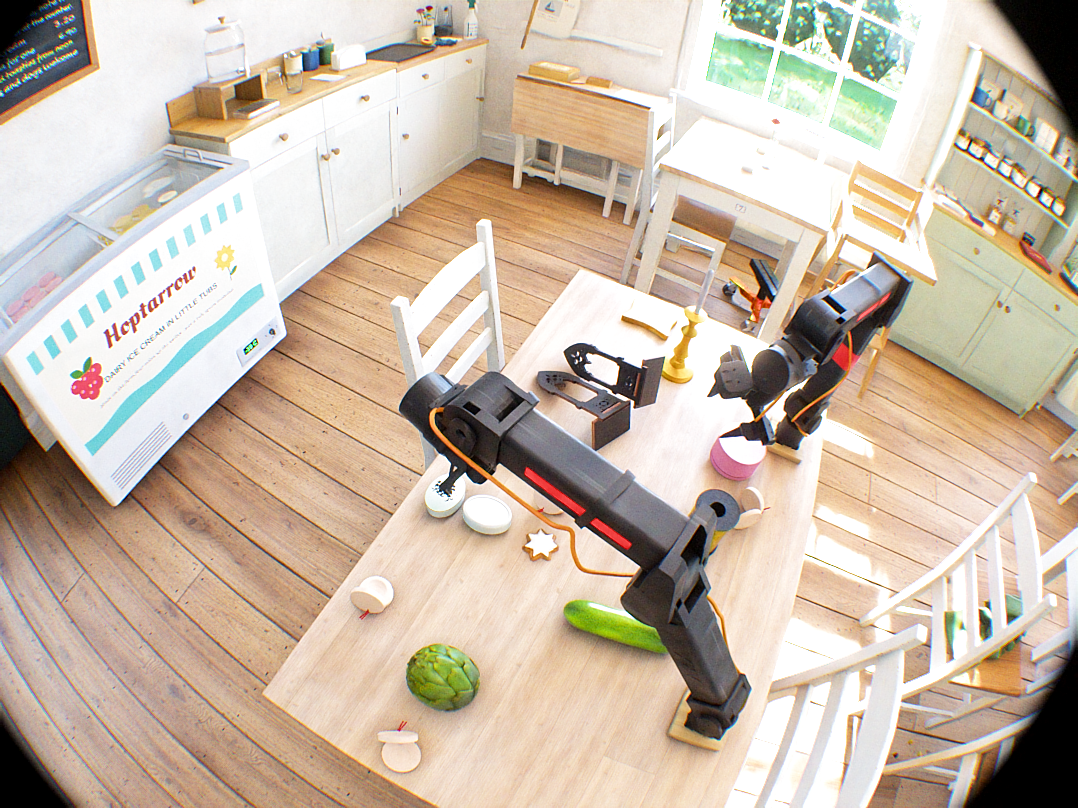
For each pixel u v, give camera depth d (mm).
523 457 508
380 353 2192
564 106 2648
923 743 1160
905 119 2067
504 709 697
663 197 2048
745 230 2853
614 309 1301
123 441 1488
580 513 503
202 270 1579
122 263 1260
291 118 1852
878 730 571
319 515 1688
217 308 1715
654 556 464
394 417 1983
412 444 1909
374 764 619
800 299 2702
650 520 474
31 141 1157
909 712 1252
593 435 990
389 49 2563
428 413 594
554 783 621
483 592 822
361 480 1794
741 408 1119
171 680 1229
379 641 751
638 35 2466
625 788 616
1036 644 1326
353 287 2464
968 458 2025
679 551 452
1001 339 2088
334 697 681
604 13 2455
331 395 2027
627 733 676
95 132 1408
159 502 1631
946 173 2035
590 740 669
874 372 2367
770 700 976
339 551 1611
